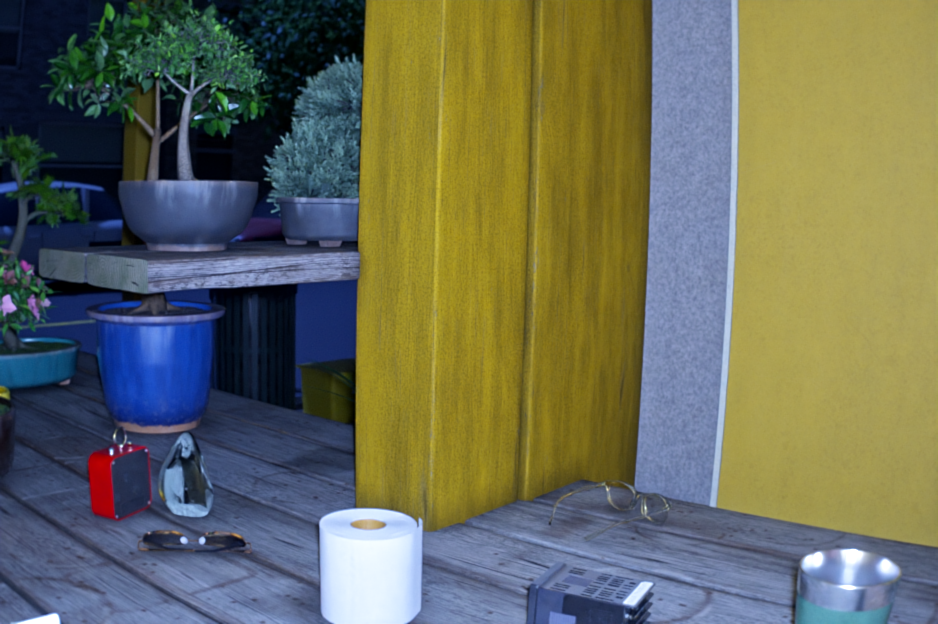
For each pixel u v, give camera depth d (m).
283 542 1.169
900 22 1.281
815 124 1.389
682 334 1.564
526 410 1.369
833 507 1.399
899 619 0.914
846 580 0.743
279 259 1.180
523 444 1.376
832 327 1.393
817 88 1.381
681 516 1.308
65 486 1.321
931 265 1.283
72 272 1.150
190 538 1.158
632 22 1.507
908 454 1.316
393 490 1.272
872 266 1.345
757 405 1.481
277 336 4.695
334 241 1.379
